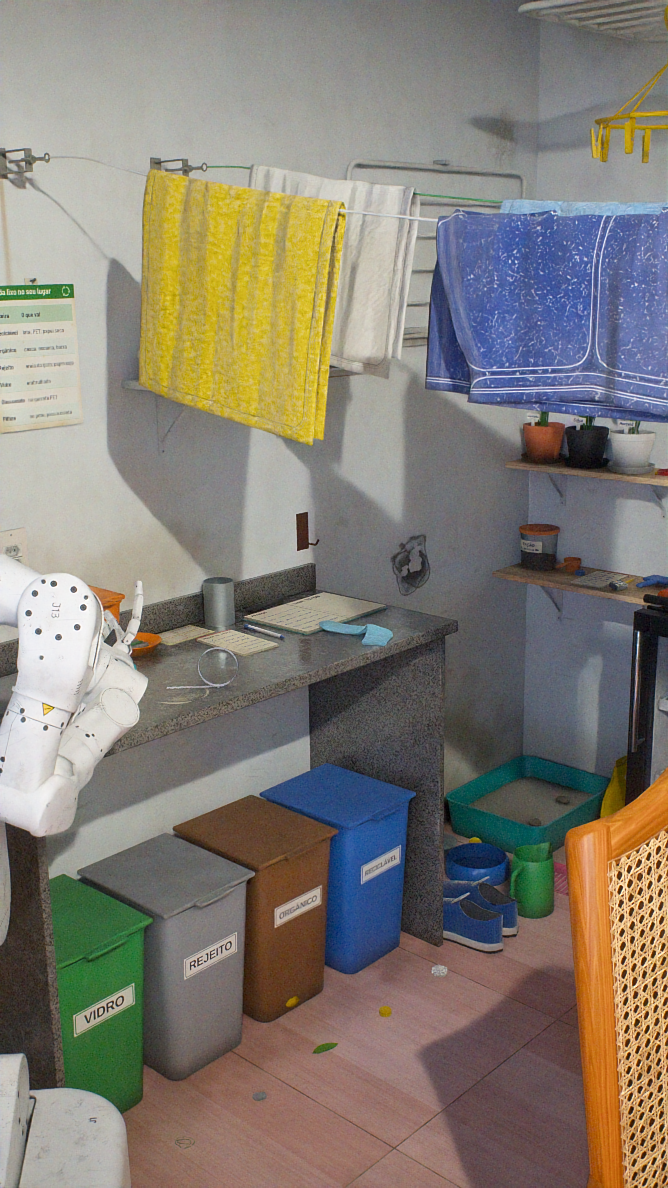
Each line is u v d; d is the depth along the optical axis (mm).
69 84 2584
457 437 3745
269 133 3006
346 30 3139
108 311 2746
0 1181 1835
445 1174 2466
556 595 4079
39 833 1761
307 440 2039
